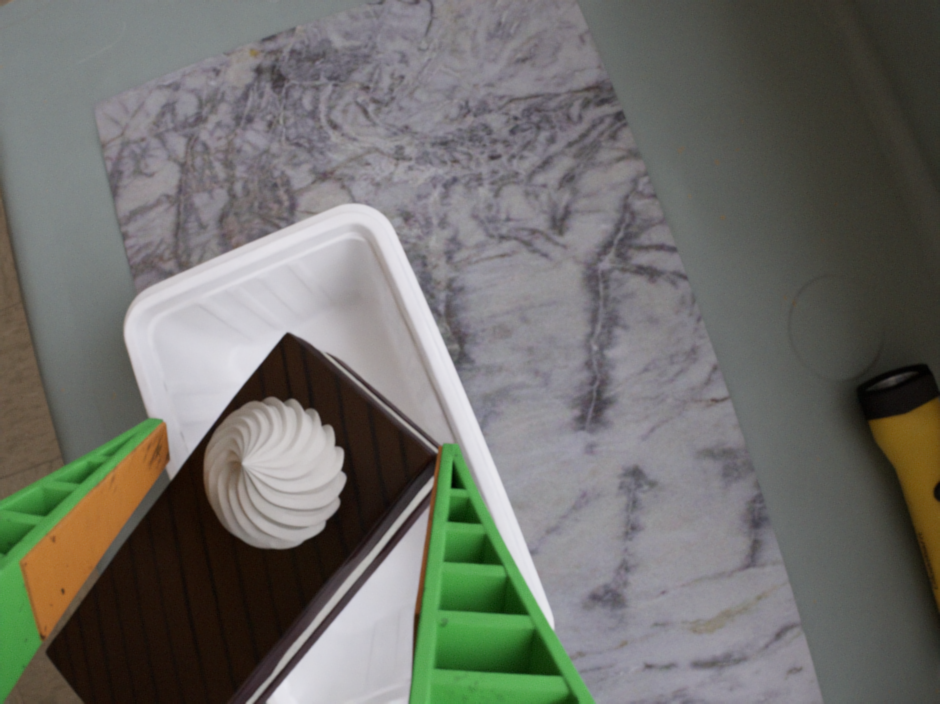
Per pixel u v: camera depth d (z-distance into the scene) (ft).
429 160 1.147
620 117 1.157
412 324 0.869
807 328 1.137
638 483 1.109
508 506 0.872
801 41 1.179
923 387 1.008
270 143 1.147
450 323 1.126
